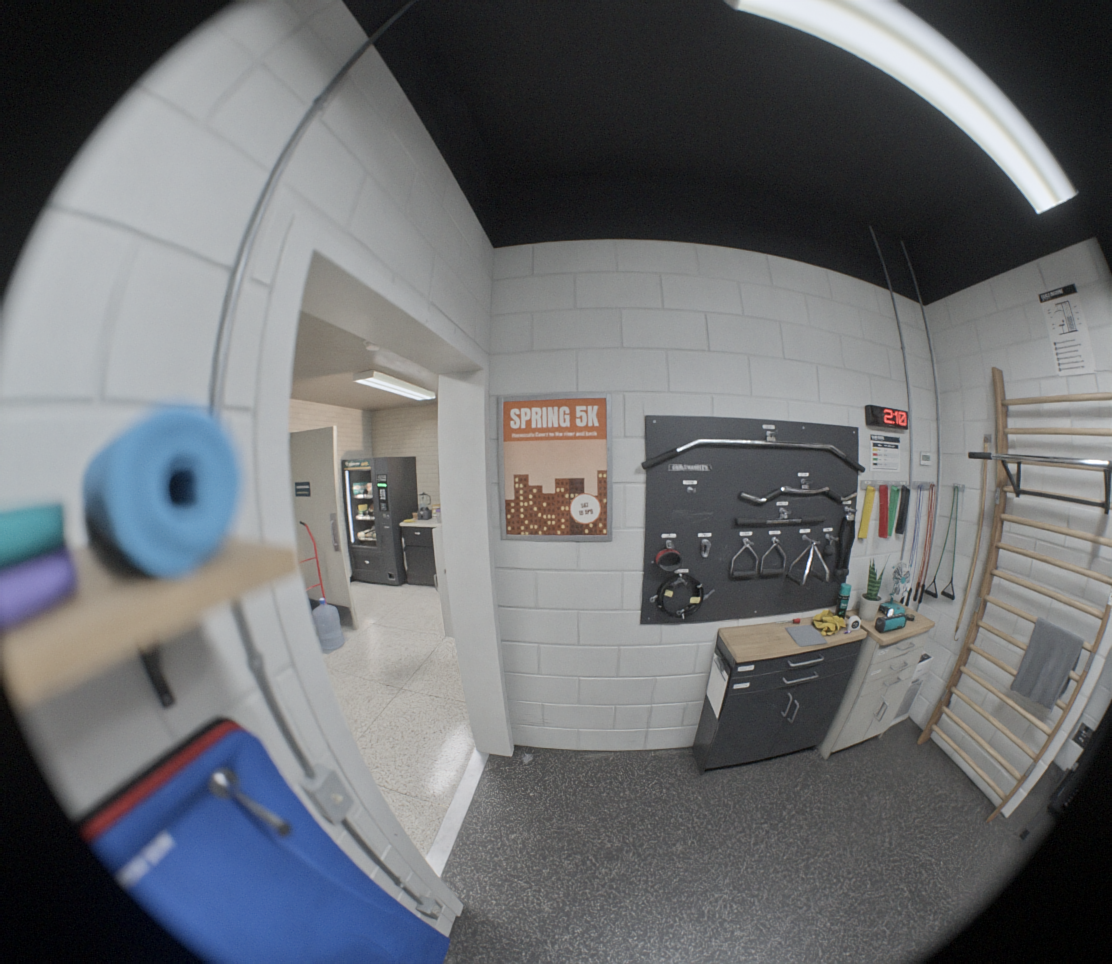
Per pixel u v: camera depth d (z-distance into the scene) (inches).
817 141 26.36
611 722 63.03
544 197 52.46
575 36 16.02
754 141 32.80
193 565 4.22
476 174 40.09
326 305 23.27
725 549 56.19
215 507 4.97
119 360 4.47
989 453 25.22
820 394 51.65
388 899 10.76
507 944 16.64
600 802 48.85
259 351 13.12
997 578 28.46
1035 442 18.67
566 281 54.45
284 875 5.08
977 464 36.51
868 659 43.22
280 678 13.92
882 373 48.99
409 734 65.57
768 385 52.85
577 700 63.24
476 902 24.42
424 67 15.67
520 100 29.62
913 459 49.99
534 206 52.92
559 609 61.23
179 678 6.97
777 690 48.16
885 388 49.28
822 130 23.11
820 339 50.29
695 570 57.13
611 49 18.33
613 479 57.55
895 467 50.56
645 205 50.78
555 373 56.58
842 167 29.77
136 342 5.16
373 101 12.90
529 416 57.40
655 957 13.08
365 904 8.47
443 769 55.94
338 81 7.70
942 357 43.09
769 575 55.79
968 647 31.03
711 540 56.29
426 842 35.60
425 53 14.02
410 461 180.64
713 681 56.08
